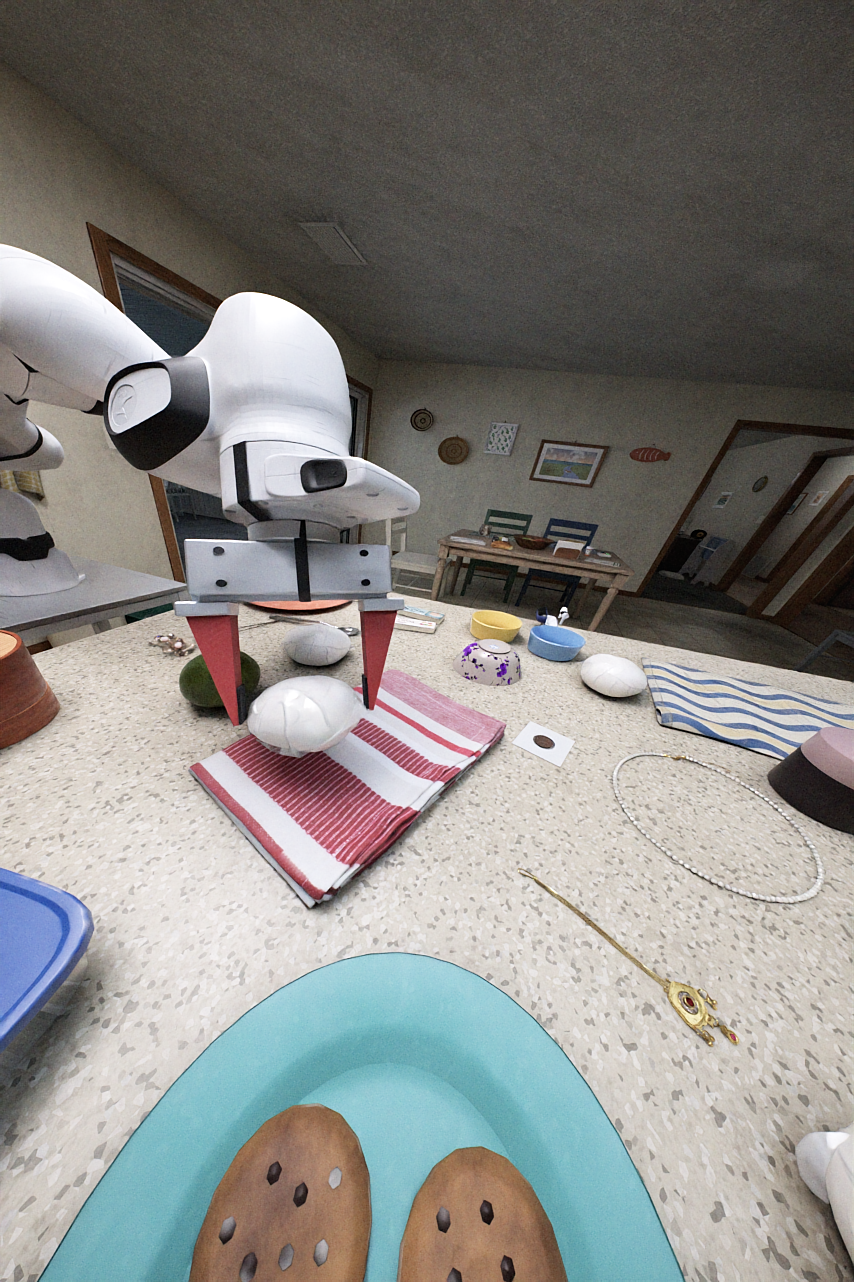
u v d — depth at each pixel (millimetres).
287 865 219
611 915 227
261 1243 113
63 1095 141
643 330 2216
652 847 275
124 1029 159
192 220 1648
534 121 1042
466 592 3397
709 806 320
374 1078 153
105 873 215
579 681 506
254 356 210
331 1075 151
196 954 185
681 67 869
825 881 266
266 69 995
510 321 2327
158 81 1067
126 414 236
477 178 1263
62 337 305
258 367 210
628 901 236
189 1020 164
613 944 211
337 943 197
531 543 2343
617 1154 137
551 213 1378
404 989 174
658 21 792
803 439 4215
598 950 208
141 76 1059
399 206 1444
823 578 3345
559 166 1175
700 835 291
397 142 1165
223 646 233
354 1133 137
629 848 272
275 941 194
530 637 574
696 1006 189
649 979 199
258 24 893
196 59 993
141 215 1475
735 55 833
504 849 259
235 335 213
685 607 3858
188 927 195
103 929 190
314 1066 151
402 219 1516
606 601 2242
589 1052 170
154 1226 115
